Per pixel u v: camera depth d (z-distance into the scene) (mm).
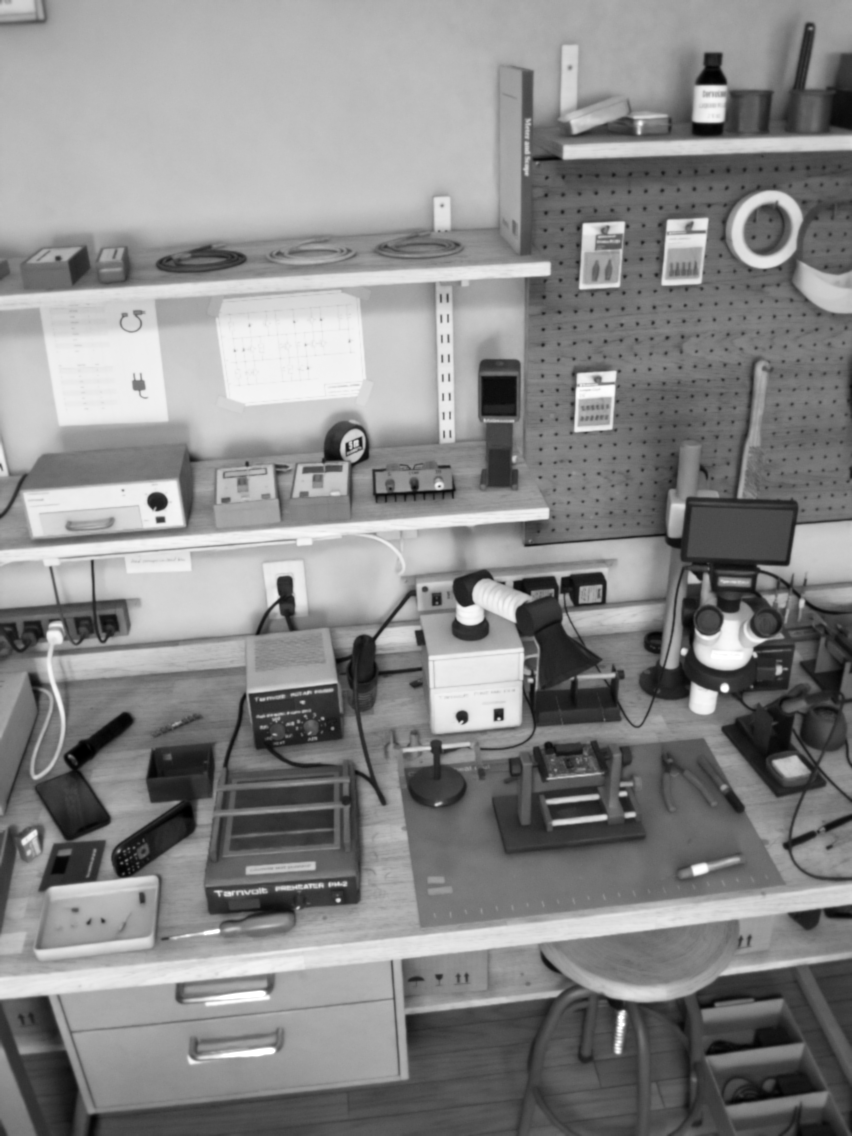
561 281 1604
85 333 1559
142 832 1397
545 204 1519
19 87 1388
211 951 1286
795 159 1526
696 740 1621
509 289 1601
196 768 1599
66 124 1418
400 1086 1953
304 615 1834
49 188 1455
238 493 1461
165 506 1411
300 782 1440
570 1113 1892
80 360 1578
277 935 1306
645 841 1430
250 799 1446
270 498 1442
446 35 1419
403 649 1871
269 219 1511
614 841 1424
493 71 1448
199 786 1529
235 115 1438
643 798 1508
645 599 1906
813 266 1609
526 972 1988
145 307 1551
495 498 1498
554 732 1655
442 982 1935
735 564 1298
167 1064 1416
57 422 1621
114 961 1275
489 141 1493
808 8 1450
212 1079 1442
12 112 1402
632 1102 1906
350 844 1349
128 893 1373
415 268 1317
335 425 1597
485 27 1419
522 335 1639
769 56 1477
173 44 1385
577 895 1347
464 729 1650
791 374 1693
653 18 1436
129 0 1353
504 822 1454
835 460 1780
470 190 1523
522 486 1533
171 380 1610
